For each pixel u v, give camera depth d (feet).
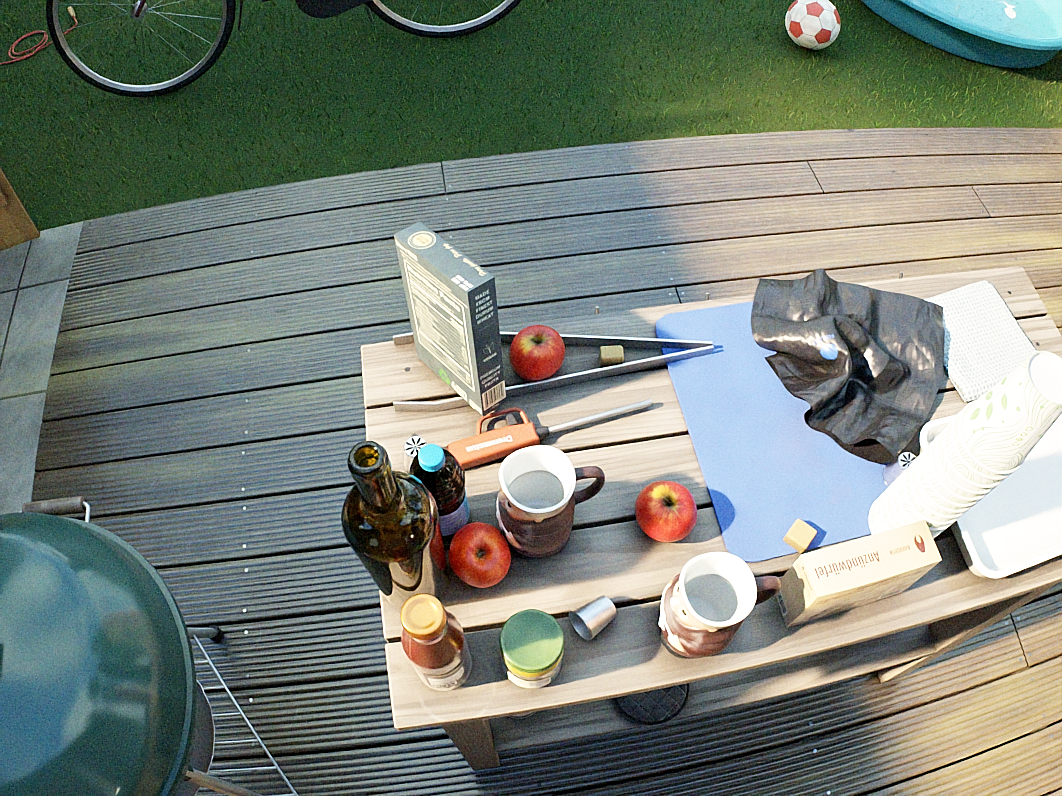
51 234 7.414
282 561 5.663
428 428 3.131
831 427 3.084
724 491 2.991
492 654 2.667
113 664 2.500
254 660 5.263
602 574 2.827
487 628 2.771
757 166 7.949
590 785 4.884
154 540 5.708
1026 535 2.887
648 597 2.789
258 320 6.814
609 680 2.625
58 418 6.260
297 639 5.365
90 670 2.424
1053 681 5.161
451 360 3.020
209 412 6.315
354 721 5.071
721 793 4.848
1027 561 2.702
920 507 2.574
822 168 7.975
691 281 7.105
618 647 2.686
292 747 4.954
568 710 4.293
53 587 2.538
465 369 2.957
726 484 3.006
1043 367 2.008
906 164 8.083
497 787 4.870
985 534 2.893
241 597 5.504
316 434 6.230
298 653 5.311
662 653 2.675
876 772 4.883
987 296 3.522
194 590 5.514
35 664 2.341
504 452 3.028
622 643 2.694
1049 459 3.072
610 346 3.237
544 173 7.811
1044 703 5.069
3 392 6.391
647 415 3.177
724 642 2.475
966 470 2.296
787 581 2.651
